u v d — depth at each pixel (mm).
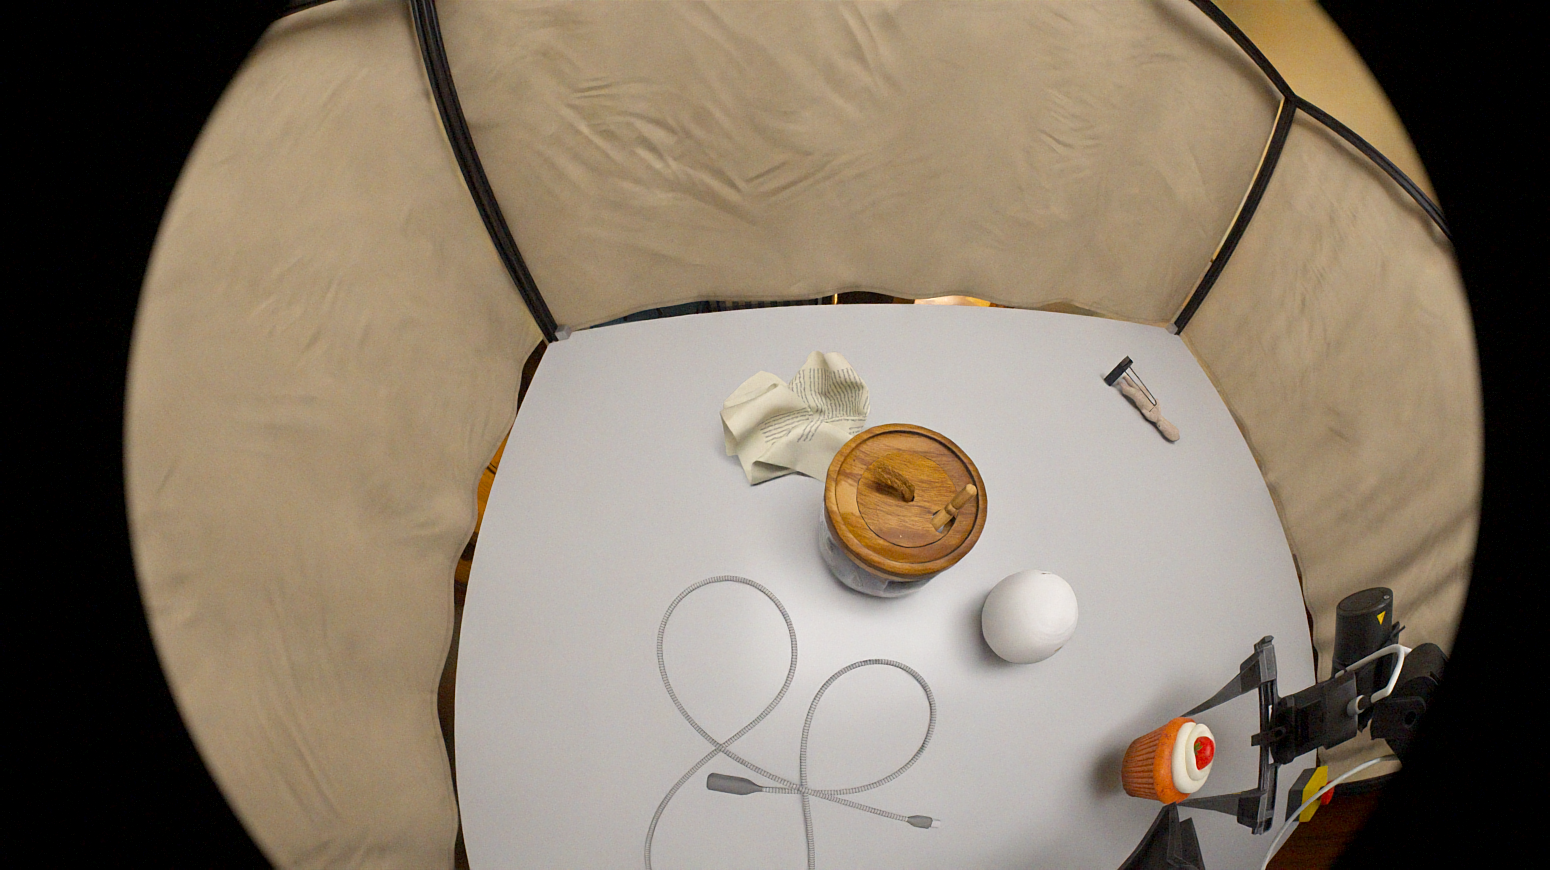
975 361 468
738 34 231
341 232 129
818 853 188
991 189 392
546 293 454
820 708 262
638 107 288
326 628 118
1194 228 356
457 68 158
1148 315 534
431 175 225
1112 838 148
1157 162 298
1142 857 70
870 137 348
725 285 515
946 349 479
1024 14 184
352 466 180
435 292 272
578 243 408
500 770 200
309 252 102
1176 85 184
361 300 176
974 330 503
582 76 236
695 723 249
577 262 430
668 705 260
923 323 508
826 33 234
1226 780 132
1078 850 152
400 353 237
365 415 198
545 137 278
